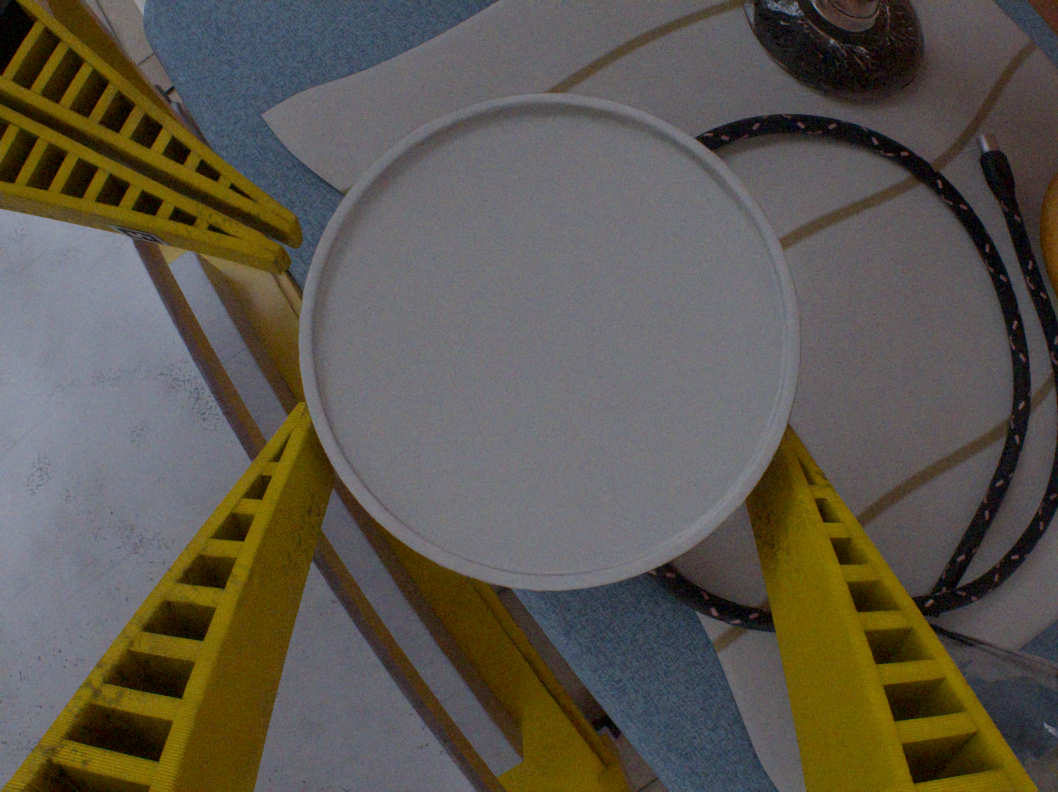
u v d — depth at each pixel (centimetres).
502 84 26.7
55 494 31.0
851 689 7.7
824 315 25.5
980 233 25.6
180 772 6.2
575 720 86.6
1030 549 23.6
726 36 27.4
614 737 98.9
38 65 13.0
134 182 13.2
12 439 31.3
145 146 14.2
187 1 27.3
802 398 25.1
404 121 26.3
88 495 31.0
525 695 85.6
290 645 30.3
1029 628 23.9
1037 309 25.6
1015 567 23.3
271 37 27.0
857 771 7.2
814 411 25.1
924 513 24.6
